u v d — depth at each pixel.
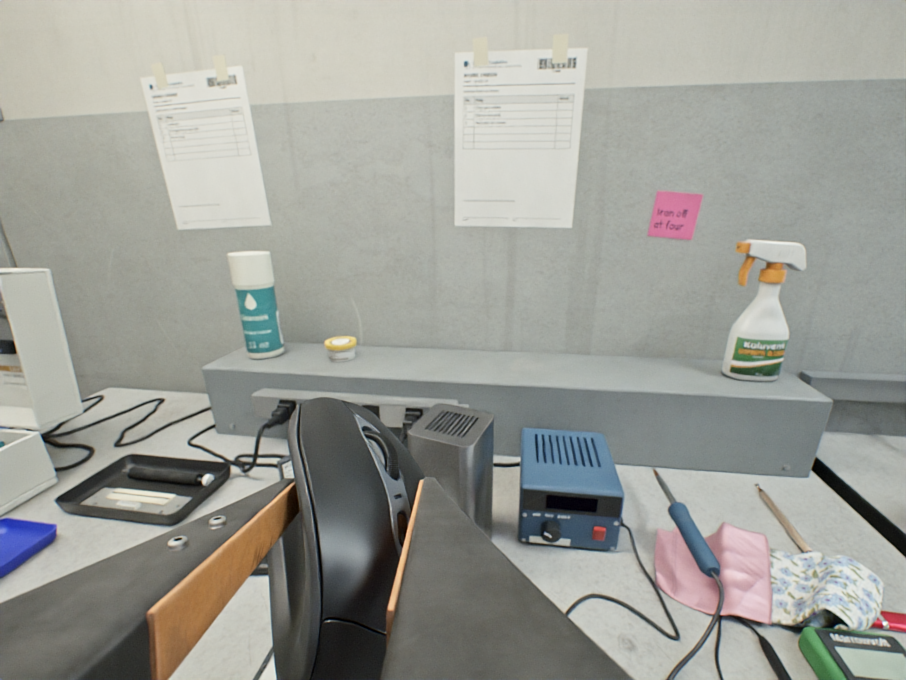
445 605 0.065
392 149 0.712
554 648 0.056
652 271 0.716
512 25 0.627
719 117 0.628
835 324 0.700
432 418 0.446
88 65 0.738
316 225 0.775
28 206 0.851
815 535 0.511
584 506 0.468
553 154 0.677
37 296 0.579
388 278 0.789
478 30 0.636
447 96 0.672
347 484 0.113
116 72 0.735
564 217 0.707
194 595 0.074
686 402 0.609
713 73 0.611
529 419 0.655
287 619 0.112
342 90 0.692
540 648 0.056
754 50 0.594
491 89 0.659
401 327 0.819
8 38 0.742
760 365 0.628
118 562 0.076
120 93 0.747
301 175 0.749
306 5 0.658
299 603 0.116
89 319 0.923
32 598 0.065
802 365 0.731
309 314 0.838
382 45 0.661
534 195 0.702
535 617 0.062
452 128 0.687
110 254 0.860
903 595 0.428
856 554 0.482
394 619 0.064
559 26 0.619
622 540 0.508
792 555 0.466
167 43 0.707
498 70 0.649
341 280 0.804
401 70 0.669
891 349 0.700
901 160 0.611
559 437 0.575
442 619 0.062
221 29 0.687
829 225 0.653
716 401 0.602
